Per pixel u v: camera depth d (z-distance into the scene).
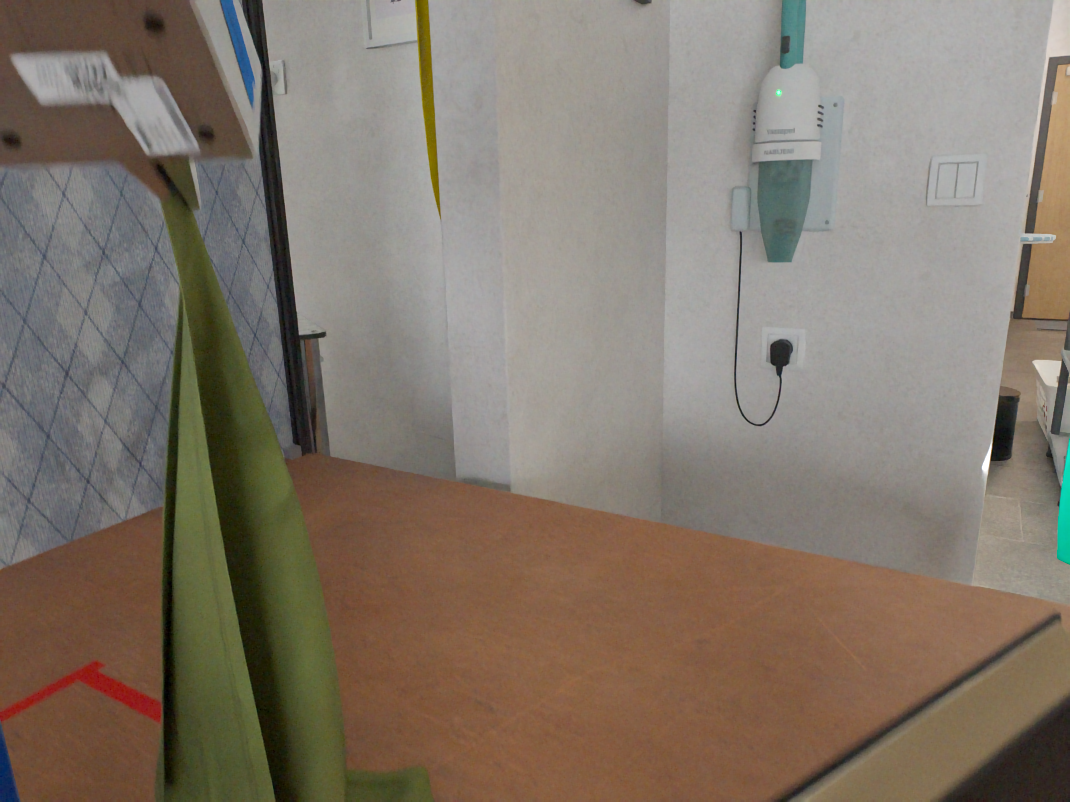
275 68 1.884
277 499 0.407
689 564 0.804
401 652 0.661
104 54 0.247
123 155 0.290
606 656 0.647
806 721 0.562
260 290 1.099
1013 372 4.496
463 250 1.013
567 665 0.636
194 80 0.261
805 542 1.497
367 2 1.695
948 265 1.258
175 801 0.390
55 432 0.870
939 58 1.196
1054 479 2.850
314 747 0.420
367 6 1.696
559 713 0.577
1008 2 1.136
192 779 0.384
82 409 0.894
